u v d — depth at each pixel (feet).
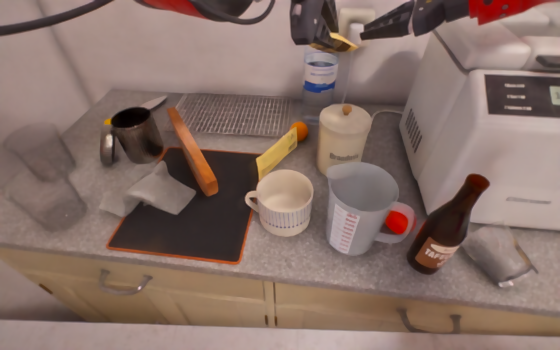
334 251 1.763
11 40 2.516
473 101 1.452
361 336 1.438
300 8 1.242
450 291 1.577
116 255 1.772
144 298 2.367
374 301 1.806
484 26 1.653
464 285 1.599
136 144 2.212
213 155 2.412
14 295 2.731
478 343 1.407
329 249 1.774
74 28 2.843
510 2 1.217
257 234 1.860
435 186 1.782
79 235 1.879
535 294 1.558
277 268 1.691
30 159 2.778
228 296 2.091
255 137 2.590
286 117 2.809
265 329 1.469
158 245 1.806
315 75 2.353
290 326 2.363
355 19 2.321
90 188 2.178
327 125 1.927
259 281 1.830
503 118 1.392
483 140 1.437
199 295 2.153
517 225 1.775
